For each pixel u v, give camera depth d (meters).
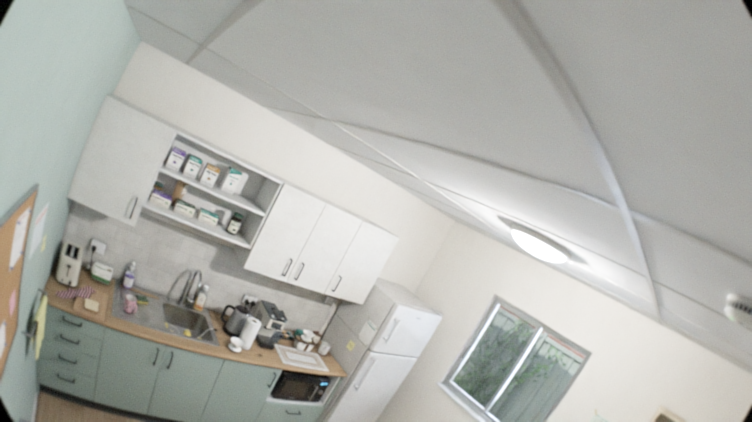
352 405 2.942
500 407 4.164
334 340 3.184
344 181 2.987
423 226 3.627
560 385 3.733
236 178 2.347
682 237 0.479
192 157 2.091
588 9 0.210
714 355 1.577
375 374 2.954
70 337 1.549
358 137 1.585
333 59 0.671
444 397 3.114
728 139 0.208
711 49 0.149
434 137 0.885
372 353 2.843
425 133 0.894
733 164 0.227
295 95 1.306
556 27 0.256
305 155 2.731
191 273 2.491
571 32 0.249
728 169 0.240
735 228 0.313
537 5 0.243
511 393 4.149
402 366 3.117
